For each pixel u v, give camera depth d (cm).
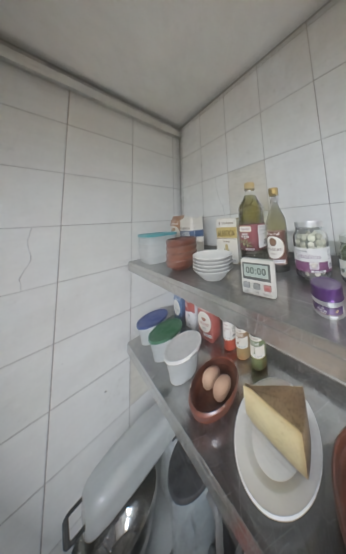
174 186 86.2
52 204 49.1
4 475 37.9
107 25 43.5
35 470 41.4
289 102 48.2
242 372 43.3
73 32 44.5
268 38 49.6
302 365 41.9
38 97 49.3
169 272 43.0
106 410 53.8
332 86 40.6
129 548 43.8
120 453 44.0
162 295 74.0
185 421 33.5
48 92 51.2
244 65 57.8
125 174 67.0
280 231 37.1
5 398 39.1
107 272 58.3
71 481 46.0
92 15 41.3
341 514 20.3
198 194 77.7
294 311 21.4
